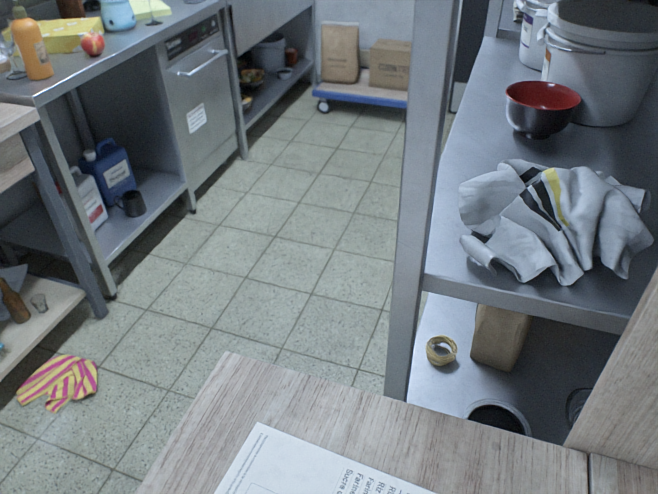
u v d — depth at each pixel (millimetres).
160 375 1797
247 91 3250
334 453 534
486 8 2927
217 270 2224
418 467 522
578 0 917
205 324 1981
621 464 519
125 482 1499
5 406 1707
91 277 1901
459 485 507
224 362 632
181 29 2114
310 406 581
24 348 1705
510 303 587
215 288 2137
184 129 2348
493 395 964
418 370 1013
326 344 1893
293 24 3629
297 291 2113
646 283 583
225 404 585
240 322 1986
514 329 926
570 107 791
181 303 2072
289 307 2043
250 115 2973
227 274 2203
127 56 1847
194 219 2521
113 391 1748
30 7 2092
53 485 1493
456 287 600
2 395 1741
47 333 1785
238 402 587
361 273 2191
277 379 610
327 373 1791
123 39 1908
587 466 531
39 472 1525
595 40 800
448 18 392
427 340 1072
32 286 1942
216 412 577
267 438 549
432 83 427
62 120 2397
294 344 1896
